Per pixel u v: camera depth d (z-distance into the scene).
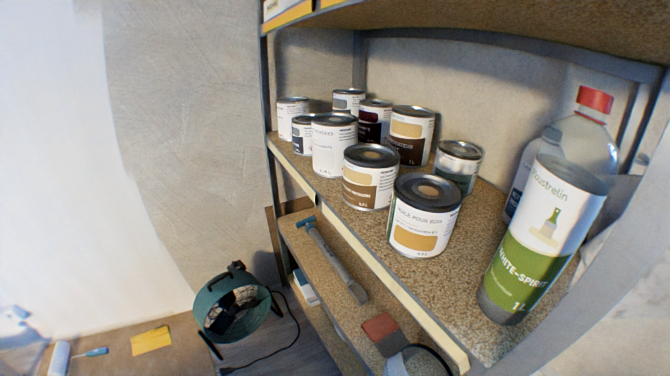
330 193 0.480
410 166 0.584
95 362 0.626
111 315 0.793
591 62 0.238
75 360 0.589
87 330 0.731
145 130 0.629
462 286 0.286
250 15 0.631
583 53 0.245
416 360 0.499
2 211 0.371
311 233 0.879
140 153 0.650
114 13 0.398
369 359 0.510
